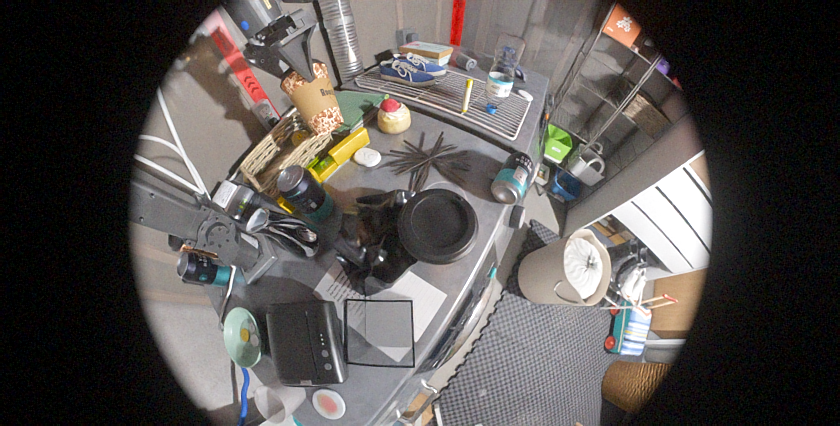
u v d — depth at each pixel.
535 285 0.941
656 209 0.535
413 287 0.258
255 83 0.328
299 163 0.312
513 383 0.858
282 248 0.279
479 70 0.547
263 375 0.184
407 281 0.261
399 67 0.422
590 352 0.872
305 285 0.255
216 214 0.156
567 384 0.794
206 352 0.280
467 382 0.888
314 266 0.268
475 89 0.476
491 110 0.397
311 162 0.338
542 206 1.416
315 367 0.164
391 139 0.377
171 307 0.263
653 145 0.507
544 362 0.898
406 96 0.439
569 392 0.761
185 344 0.229
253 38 0.106
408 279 0.262
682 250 0.478
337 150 0.315
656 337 0.773
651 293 0.995
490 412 0.778
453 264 0.271
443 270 0.268
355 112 0.376
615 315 0.903
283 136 0.351
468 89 0.342
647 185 0.526
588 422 0.598
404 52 0.544
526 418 0.724
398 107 0.351
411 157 0.354
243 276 0.254
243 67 0.268
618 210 0.749
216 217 0.159
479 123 0.391
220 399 0.197
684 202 0.374
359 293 0.244
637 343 0.639
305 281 0.258
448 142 0.372
